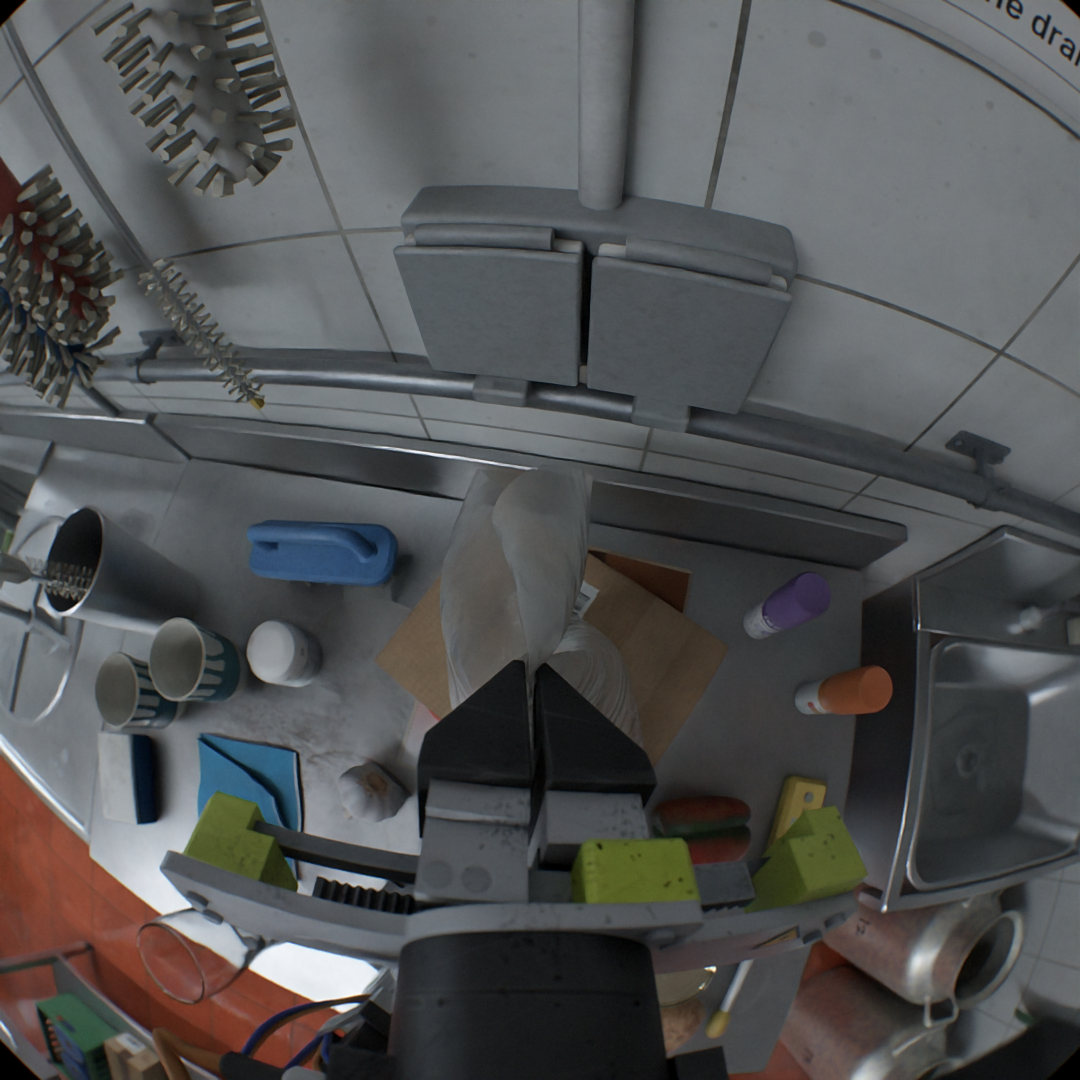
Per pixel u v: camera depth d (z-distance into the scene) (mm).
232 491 542
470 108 159
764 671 442
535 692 151
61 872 978
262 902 67
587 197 179
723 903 84
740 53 113
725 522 446
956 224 141
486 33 123
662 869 80
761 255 173
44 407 533
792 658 444
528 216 183
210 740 425
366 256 252
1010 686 527
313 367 298
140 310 309
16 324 165
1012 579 408
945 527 384
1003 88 71
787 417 314
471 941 65
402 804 395
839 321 224
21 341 203
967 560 399
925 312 194
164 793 403
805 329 238
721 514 433
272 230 233
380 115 163
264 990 912
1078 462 230
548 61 134
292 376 302
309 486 538
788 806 373
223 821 86
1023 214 115
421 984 59
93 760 427
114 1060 430
